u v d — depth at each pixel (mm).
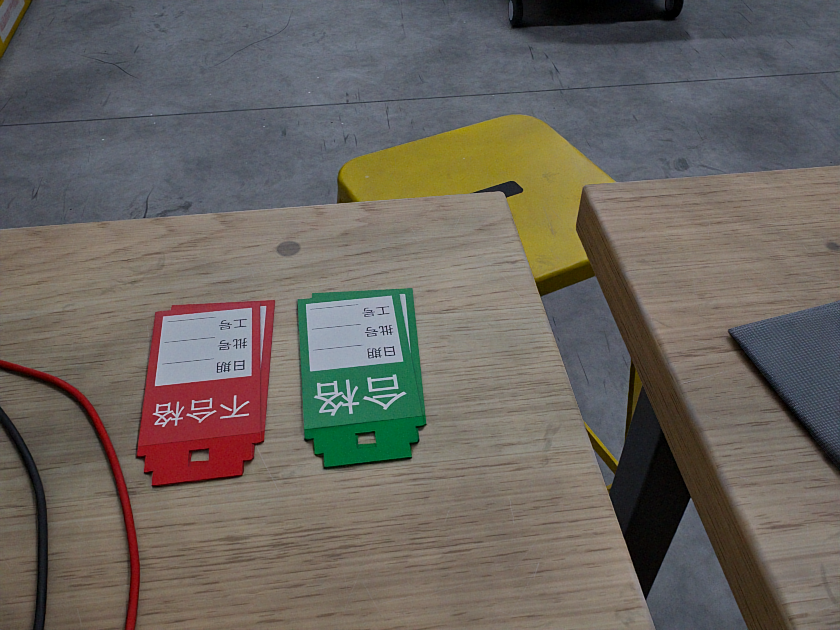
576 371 1534
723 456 356
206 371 390
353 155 2071
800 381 382
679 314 421
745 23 2632
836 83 2343
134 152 2082
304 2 2752
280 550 323
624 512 628
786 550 323
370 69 2406
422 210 487
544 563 319
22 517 334
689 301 429
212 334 408
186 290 435
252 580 314
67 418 372
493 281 440
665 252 458
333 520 333
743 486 345
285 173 2012
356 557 321
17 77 2371
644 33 2579
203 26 2618
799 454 357
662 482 581
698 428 369
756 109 2236
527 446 360
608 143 2111
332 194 1948
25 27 2613
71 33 2581
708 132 2150
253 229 473
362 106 2249
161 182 1985
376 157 903
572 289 1702
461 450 359
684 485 588
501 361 397
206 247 461
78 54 2476
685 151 2084
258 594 310
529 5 2734
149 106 2250
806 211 486
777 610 309
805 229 473
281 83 2344
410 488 344
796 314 413
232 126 2173
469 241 465
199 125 2177
